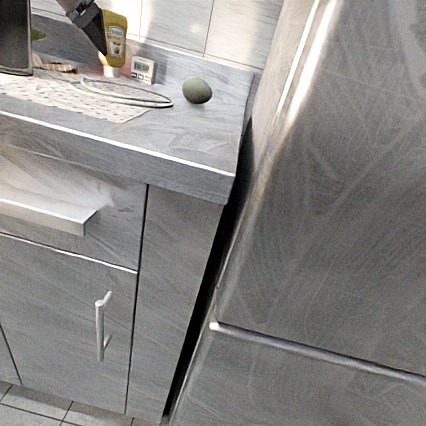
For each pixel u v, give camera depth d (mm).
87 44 755
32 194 343
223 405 418
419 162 188
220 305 299
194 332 605
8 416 724
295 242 238
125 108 406
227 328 325
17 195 334
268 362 340
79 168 320
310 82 173
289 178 208
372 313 271
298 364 334
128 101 457
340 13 152
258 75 756
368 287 254
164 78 776
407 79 164
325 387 353
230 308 295
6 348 586
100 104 391
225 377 373
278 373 350
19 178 339
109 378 592
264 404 399
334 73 167
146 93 577
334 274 251
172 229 350
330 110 179
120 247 378
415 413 358
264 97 426
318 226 227
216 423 456
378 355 304
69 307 471
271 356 332
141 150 272
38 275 436
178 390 617
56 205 336
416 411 355
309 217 223
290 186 211
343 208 215
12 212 327
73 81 469
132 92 546
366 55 160
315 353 325
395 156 188
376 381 331
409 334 280
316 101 177
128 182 321
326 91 173
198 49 741
